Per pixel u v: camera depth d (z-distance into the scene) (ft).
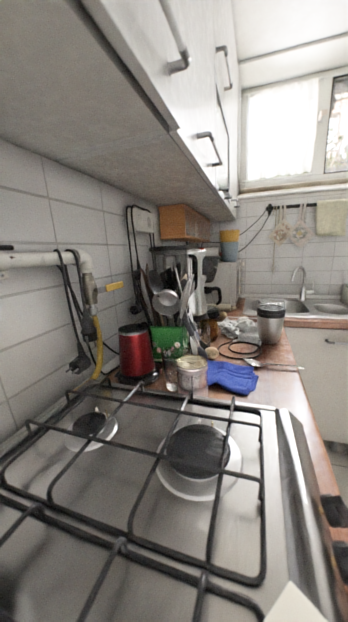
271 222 5.145
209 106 2.112
